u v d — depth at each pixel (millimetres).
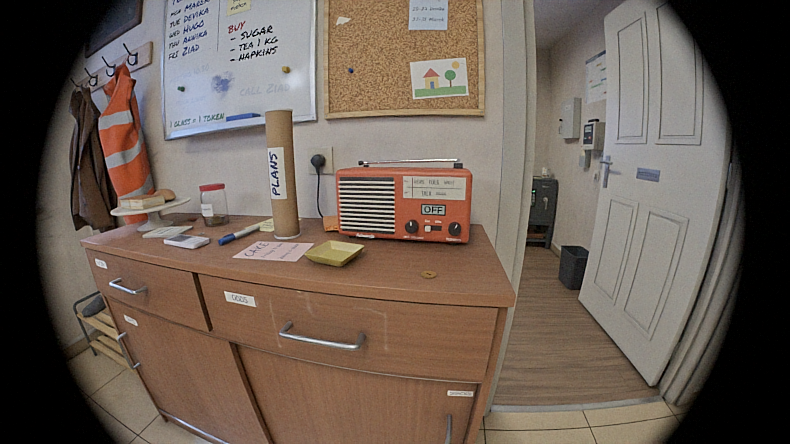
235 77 780
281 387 594
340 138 785
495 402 1033
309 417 608
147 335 650
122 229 718
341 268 477
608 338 1332
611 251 1416
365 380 529
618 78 1252
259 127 824
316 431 622
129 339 695
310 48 711
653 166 1055
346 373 534
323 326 455
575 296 1844
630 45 1088
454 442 541
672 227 928
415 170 559
